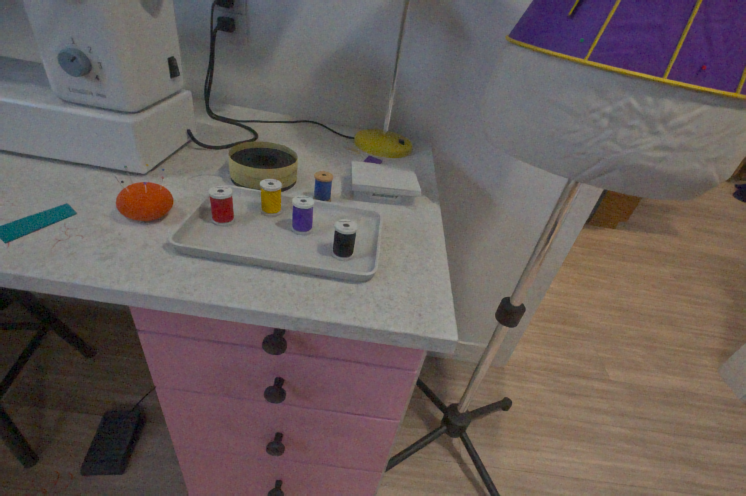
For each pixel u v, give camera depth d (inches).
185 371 20.58
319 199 22.36
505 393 49.70
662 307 71.03
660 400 53.11
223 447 25.23
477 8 29.30
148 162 21.52
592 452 45.05
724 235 102.49
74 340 41.33
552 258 41.92
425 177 28.24
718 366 60.66
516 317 30.48
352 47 31.25
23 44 32.27
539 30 18.78
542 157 20.40
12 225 16.64
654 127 17.69
